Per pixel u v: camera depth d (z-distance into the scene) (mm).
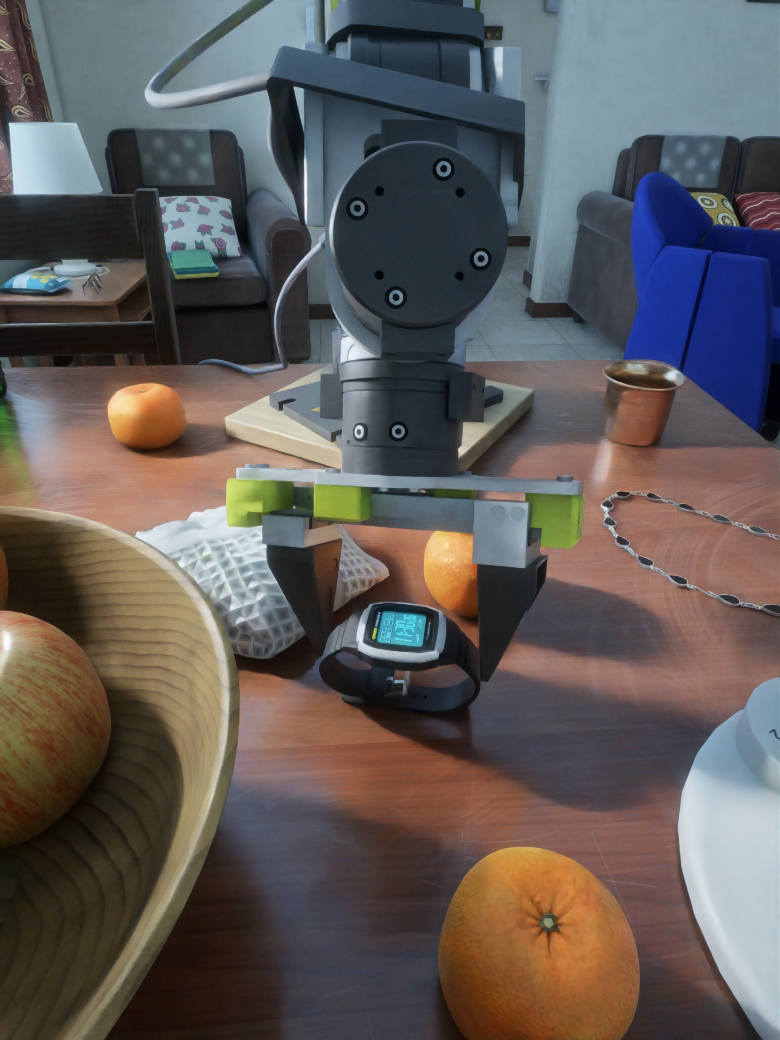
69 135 1858
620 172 3152
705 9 2928
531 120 4818
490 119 235
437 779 299
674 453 577
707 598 410
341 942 241
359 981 231
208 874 261
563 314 3603
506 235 211
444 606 385
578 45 2961
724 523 482
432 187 209
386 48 268
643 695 343
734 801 271
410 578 422
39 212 871
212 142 2808
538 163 4974
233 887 257
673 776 302
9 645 224
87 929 209
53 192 1869
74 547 297
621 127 3150
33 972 206
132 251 904
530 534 282
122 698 278
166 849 207
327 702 336
